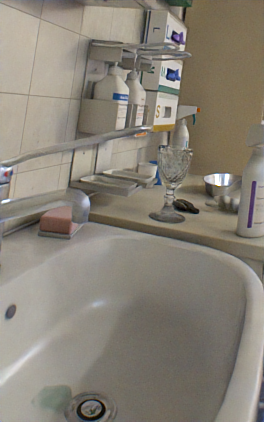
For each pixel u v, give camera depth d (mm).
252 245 809
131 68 1144
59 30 834
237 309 646
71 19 874
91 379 578
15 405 510
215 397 548
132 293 767
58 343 638
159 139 1564
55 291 667
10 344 561
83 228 813
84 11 923
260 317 542
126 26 1157
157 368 617
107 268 771
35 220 813
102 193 1083
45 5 780
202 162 1636
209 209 1050
